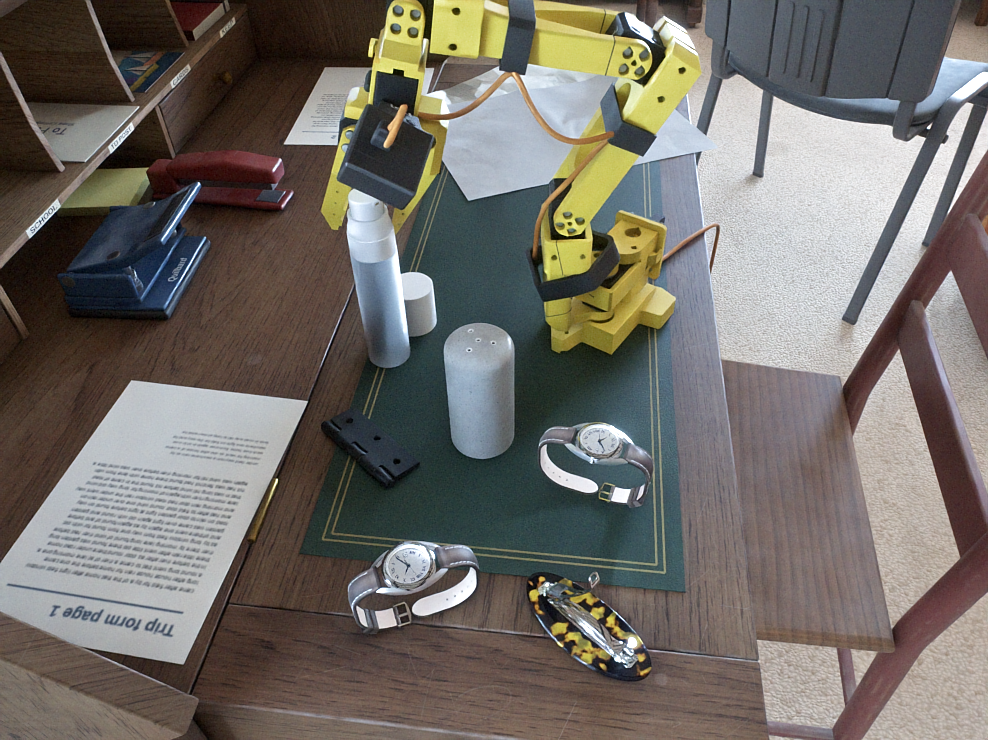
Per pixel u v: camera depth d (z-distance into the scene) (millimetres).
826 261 1954
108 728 410
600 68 456
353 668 440
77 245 749
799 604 800
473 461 545
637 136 482
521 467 541
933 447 801
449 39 442
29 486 539
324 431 563
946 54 2830
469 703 425
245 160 761
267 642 452
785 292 1869
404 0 430
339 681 435
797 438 960
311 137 893
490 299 674
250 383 607
